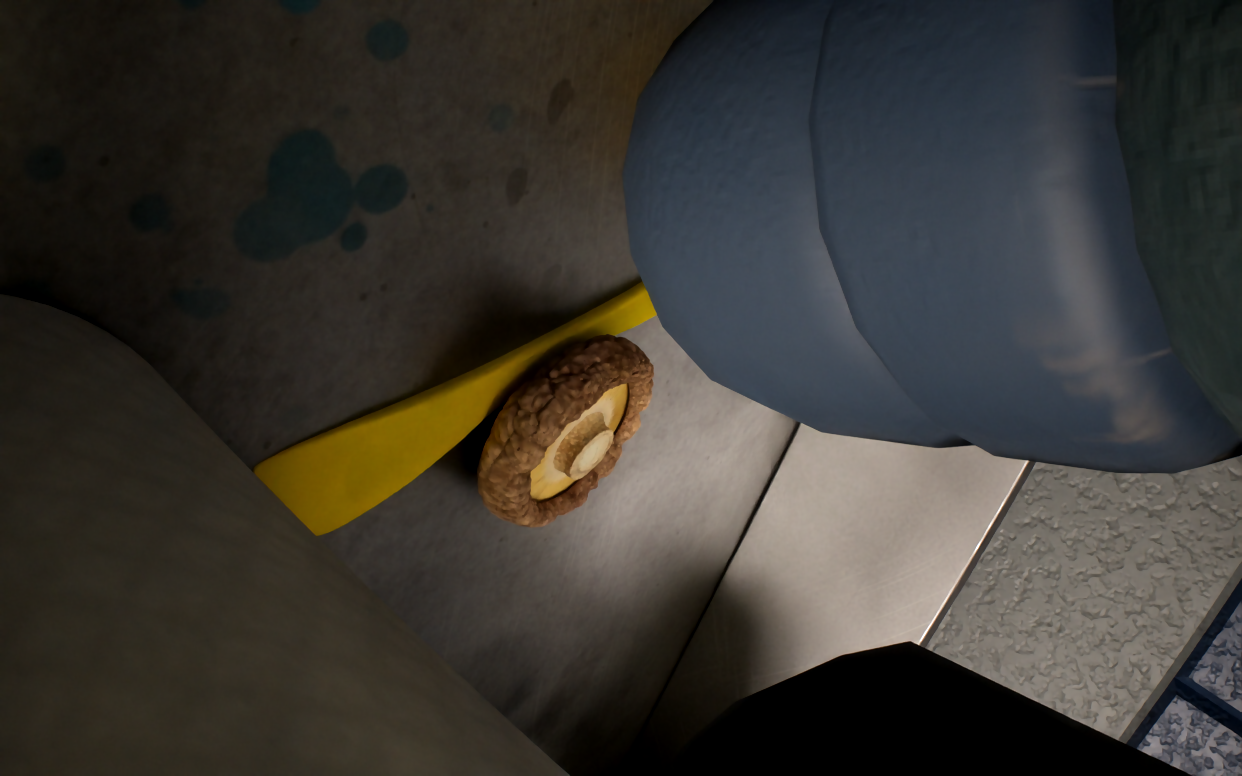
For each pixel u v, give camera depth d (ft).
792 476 1.441
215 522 0.351
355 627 0.342
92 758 0.230
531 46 0.631
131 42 0.422
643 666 1.469
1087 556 1.264
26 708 0.236
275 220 0.548
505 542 0.950
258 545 0.355
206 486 0.376
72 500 0.315
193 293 0.529
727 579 1.520
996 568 1.342
